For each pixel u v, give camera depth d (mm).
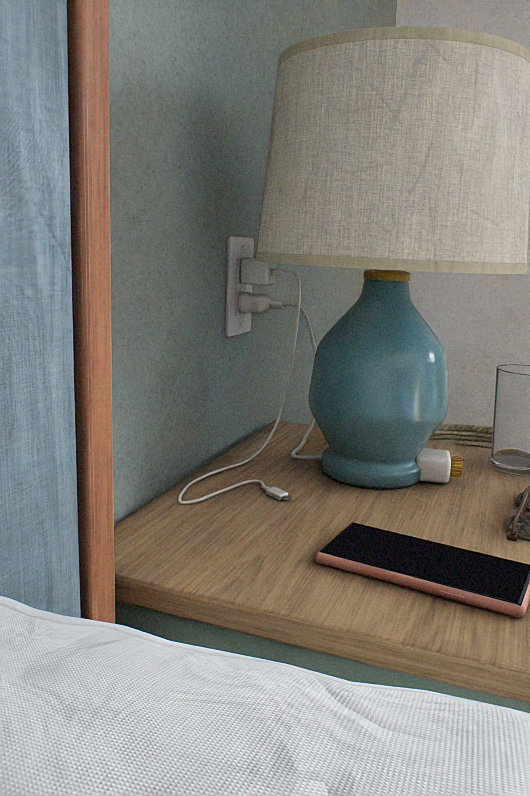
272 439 852
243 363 858
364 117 550
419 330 667
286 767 141
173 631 497
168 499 641
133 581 487
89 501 421
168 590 477
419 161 546
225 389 813
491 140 558
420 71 536
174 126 629
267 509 626
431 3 1429
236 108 751
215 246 742
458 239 560
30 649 210
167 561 516
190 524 586
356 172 558
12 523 348
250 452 795
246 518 604
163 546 542
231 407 837
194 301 710
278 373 991
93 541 429
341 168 563
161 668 198
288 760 144
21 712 160
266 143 846
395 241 556
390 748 153
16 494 348
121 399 598
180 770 138
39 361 354
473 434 1385
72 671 187
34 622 245
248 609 456
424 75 536
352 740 155
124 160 559
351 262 567
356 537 547
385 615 452
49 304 356
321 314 1169
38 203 339
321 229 579
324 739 155
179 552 532
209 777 136
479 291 1509
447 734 163
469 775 142
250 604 459
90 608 437
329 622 441
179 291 676
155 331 640
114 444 595
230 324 791
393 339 652
